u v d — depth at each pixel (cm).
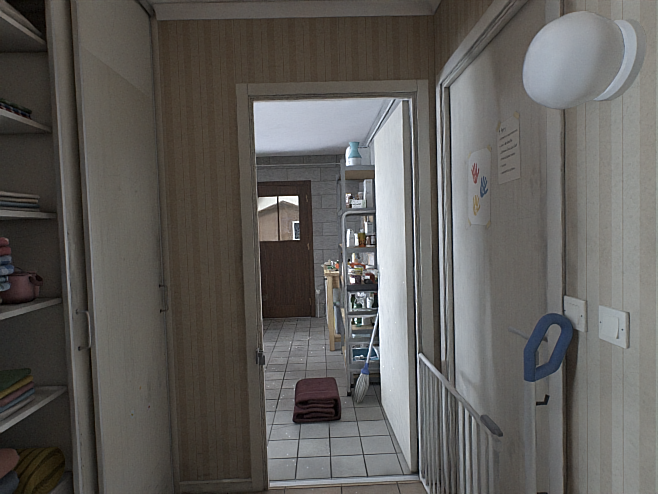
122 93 159.7
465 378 173.9
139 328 167.7
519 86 119.8
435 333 199.2
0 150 132.5
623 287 77.5
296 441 245.0
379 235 276.7
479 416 128.3
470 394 168.5
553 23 73.6
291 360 396.8
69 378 127.5
